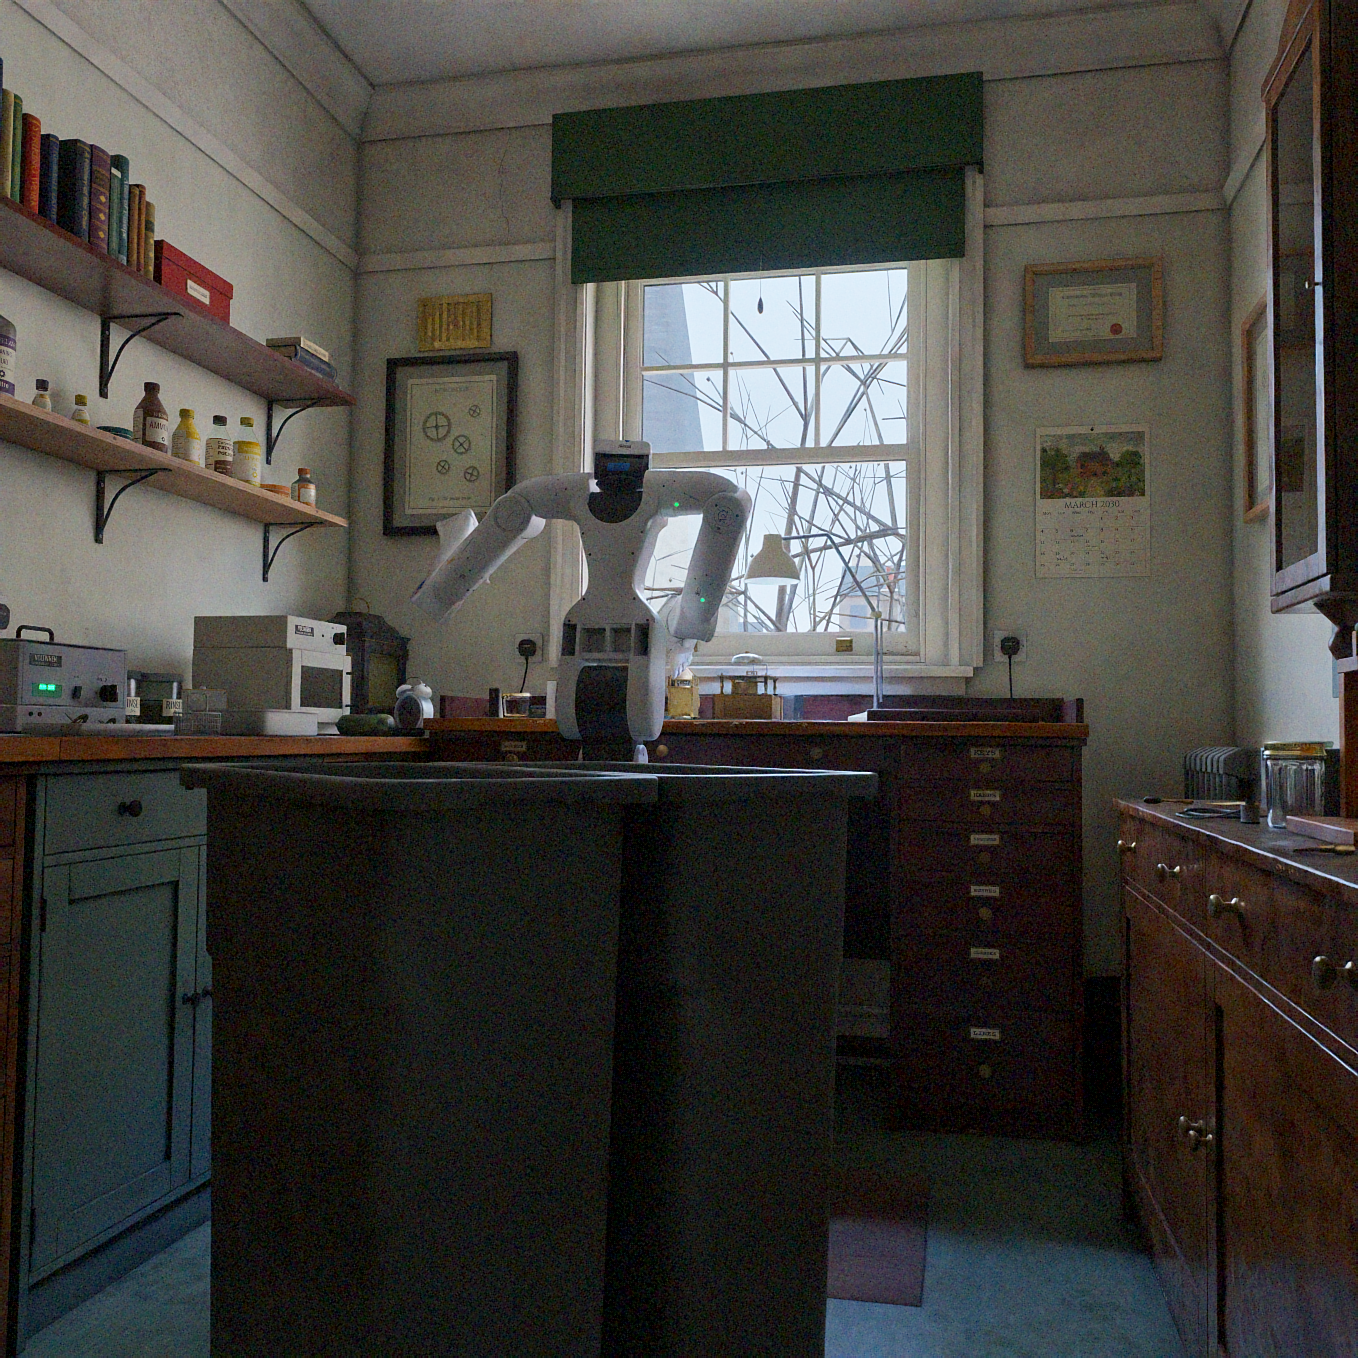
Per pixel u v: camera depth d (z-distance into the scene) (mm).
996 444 3398
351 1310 944
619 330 3750
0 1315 1733
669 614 2768
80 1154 1903
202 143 3023
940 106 3380
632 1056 1145
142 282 2473
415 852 928
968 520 3388
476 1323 954
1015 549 3374
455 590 2640
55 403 2540
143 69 2817
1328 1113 1101
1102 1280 2051
